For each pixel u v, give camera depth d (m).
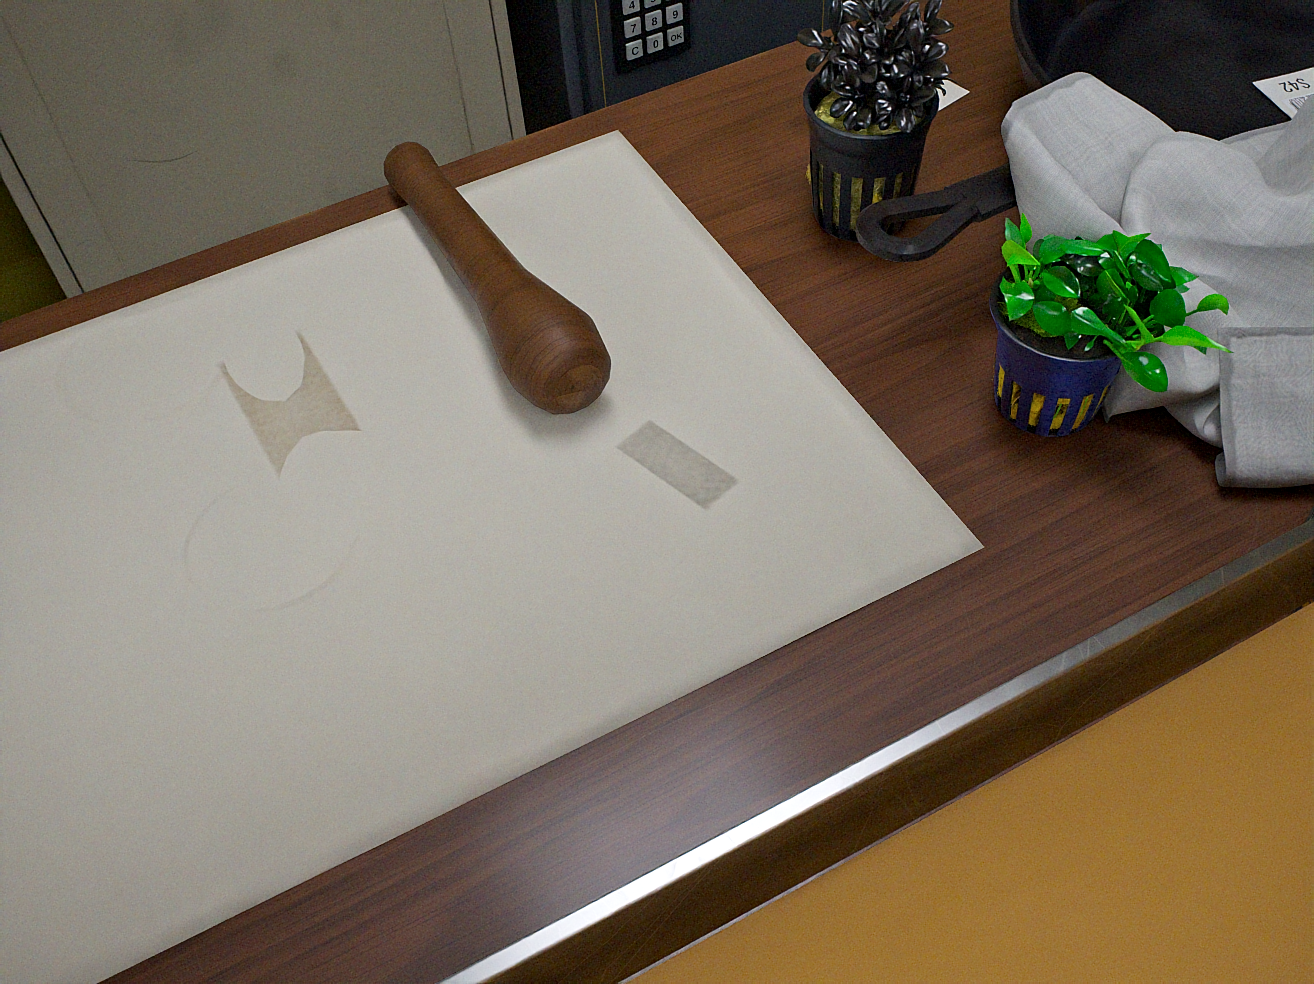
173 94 1.432
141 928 0.369
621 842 0.379
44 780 0.401
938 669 0.410
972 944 0.156
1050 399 0.449
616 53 1.637
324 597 0.440
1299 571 0.257
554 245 0.549
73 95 1.379
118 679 0.423
